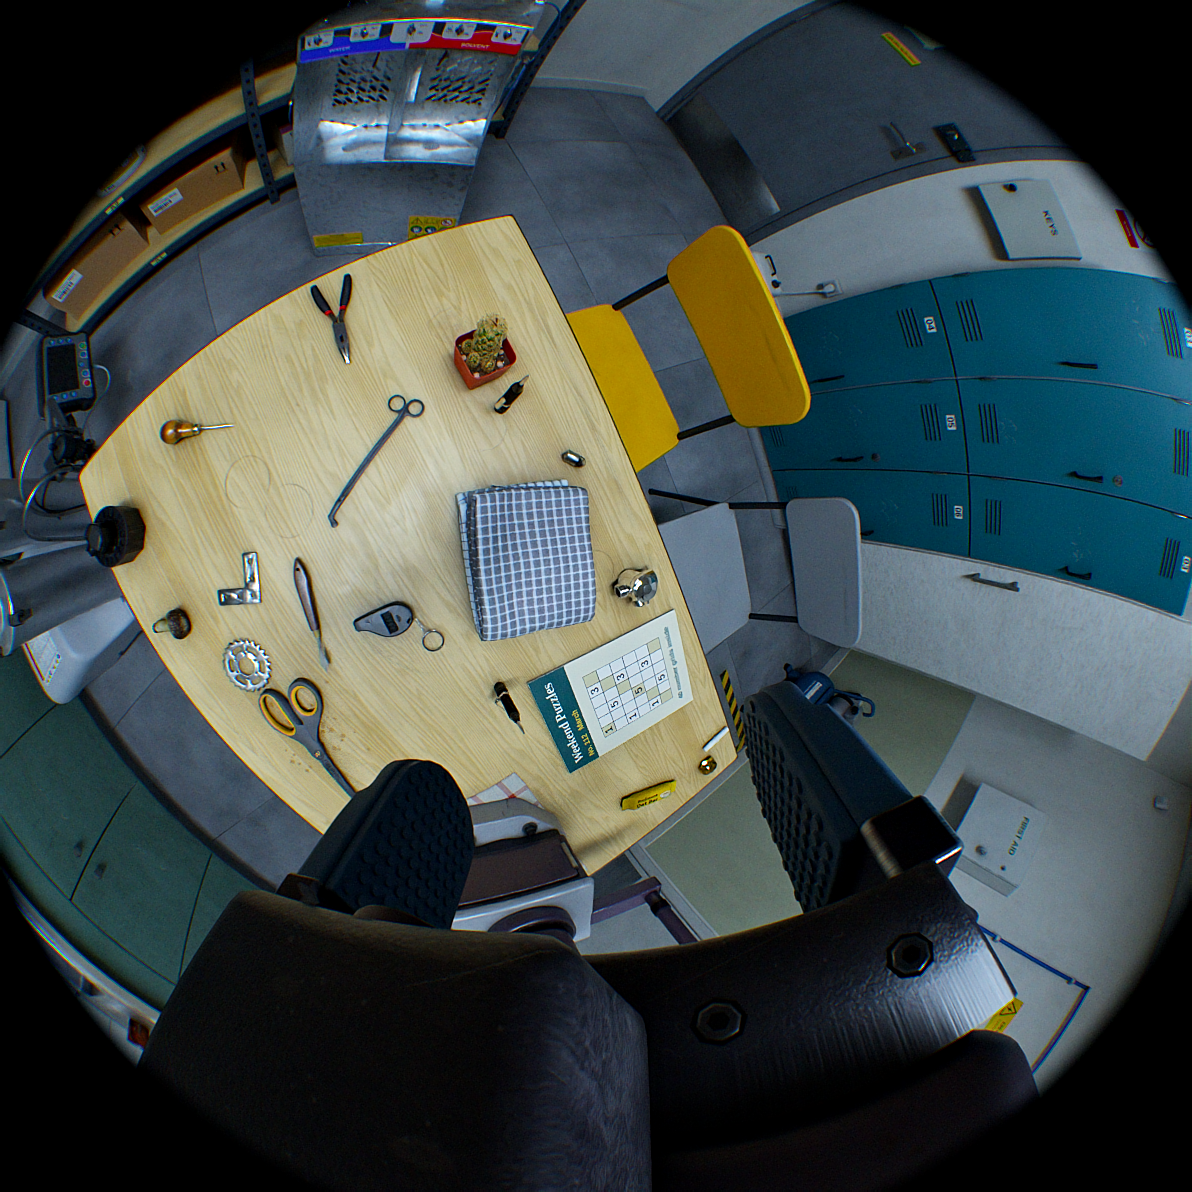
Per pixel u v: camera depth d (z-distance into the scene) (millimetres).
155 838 529
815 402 1149
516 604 425
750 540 1682
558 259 994
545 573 430
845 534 732
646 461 836
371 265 293
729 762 800
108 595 382
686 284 559
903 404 871
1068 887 466
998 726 1277
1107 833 451
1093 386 298
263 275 577
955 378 680
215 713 325
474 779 522
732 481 1554
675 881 1549
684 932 435
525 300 393
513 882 431
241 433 284
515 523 409
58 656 278
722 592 1037
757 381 609
